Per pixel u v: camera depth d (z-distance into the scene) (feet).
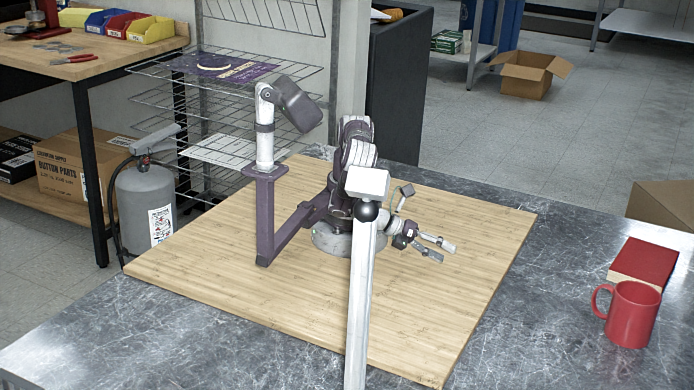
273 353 3.986
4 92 9.817
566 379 3.904
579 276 4.861
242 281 4.513
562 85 18.464
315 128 9.723
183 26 9.989
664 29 21.569
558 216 5.647
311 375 3.837
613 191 12.791
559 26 24.583
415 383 3.819
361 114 9.631
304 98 3.466
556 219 5.599
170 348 3.984
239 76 8.492
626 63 20.713
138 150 7.724
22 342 3.971
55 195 10.389
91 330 4.094
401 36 10.487
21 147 11.416
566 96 17.646
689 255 5.188
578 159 14.052
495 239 5.150
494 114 16.203
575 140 14.973
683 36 20.839
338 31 8.815
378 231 4.875
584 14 25.806
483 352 4.080
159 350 3.964
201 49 9.489
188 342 4.038
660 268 4.842
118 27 10.027
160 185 7.826
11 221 10.824
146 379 3.750
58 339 4.009
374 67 9.881
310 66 9.367
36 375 3.738
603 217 5.668
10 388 3.908
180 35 10.081
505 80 17.401
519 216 5.490
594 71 19.793
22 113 12.585
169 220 8.090
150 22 10.023
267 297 4.369
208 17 9.571
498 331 4.264
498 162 13.732
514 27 19.680
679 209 10.365
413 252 4.932
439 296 4.465
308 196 5.630
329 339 4.029
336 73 9.057
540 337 4.231
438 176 6.224
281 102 3.517
